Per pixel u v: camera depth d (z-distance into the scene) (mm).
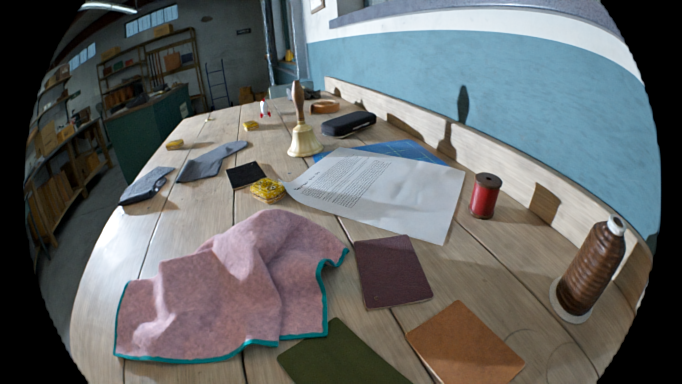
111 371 140
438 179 438
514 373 150
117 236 344
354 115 683
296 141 553
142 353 170
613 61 146
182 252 315
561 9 177
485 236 308
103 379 122
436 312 225
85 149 4164
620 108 164
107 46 3387
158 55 4058
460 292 241
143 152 1947
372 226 346
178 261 256
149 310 218
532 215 331
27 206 848
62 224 1796
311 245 310
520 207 351
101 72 3607
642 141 135
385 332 214
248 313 221
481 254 282
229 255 264
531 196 332
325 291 248
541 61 269
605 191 217
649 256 110
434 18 451
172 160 622
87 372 110
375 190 418
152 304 226
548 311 197
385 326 219
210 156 603
